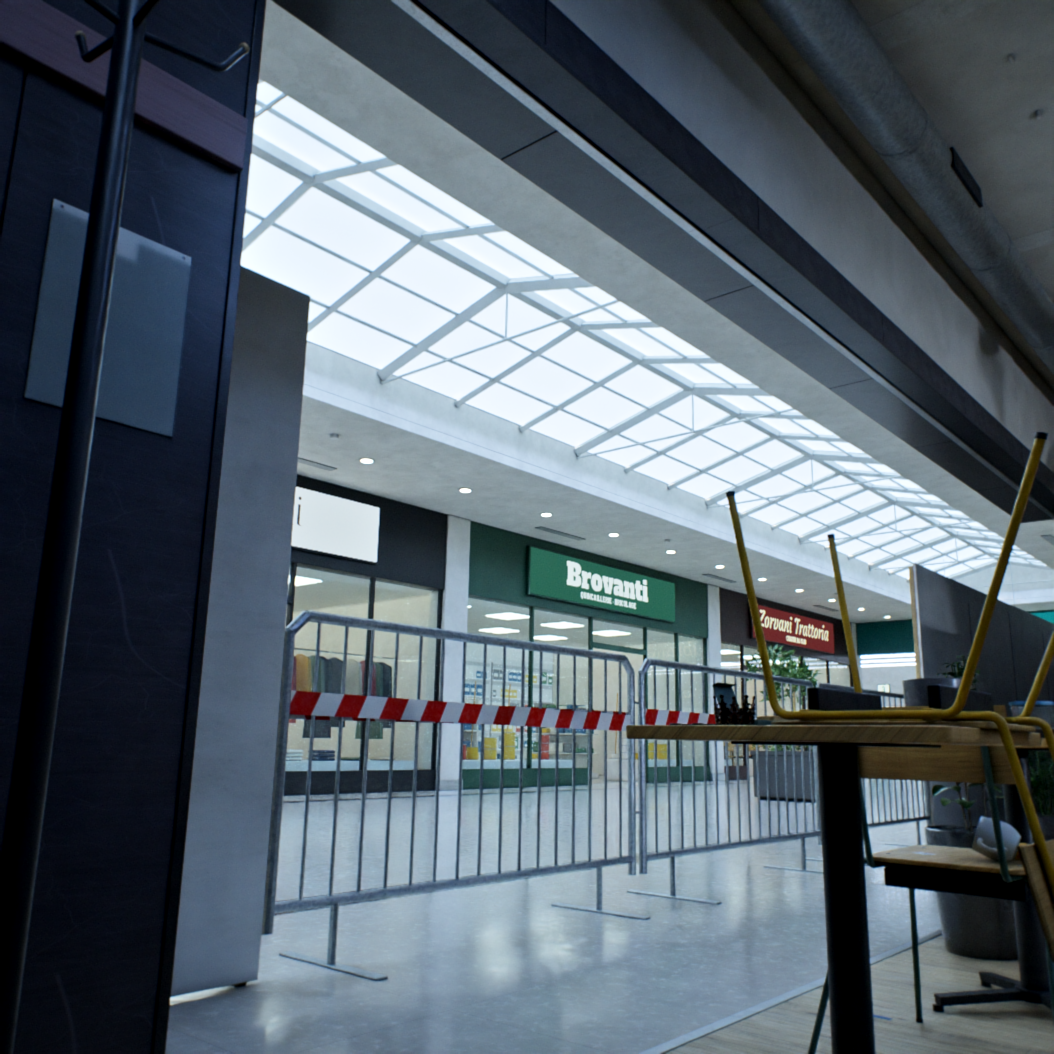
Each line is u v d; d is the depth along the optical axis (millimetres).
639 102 2760
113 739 1344
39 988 1227
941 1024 2476
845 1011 1699
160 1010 1339
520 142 2858
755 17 3438
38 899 1241
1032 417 6268
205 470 1513
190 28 1603
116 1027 1294
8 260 1321
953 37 3517
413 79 2594
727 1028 2408
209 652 2786
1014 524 1499
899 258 4490
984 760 2036
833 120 3994
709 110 3113
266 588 2965
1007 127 4019
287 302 3177
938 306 4894
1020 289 4878
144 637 1398
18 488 1290
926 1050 2259
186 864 2646
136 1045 1312
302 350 3198
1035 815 1495
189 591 1464
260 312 3087
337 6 2340
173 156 1545
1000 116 3950
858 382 4682
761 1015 2530
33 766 1000
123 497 1402
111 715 1346
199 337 1537
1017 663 9720
